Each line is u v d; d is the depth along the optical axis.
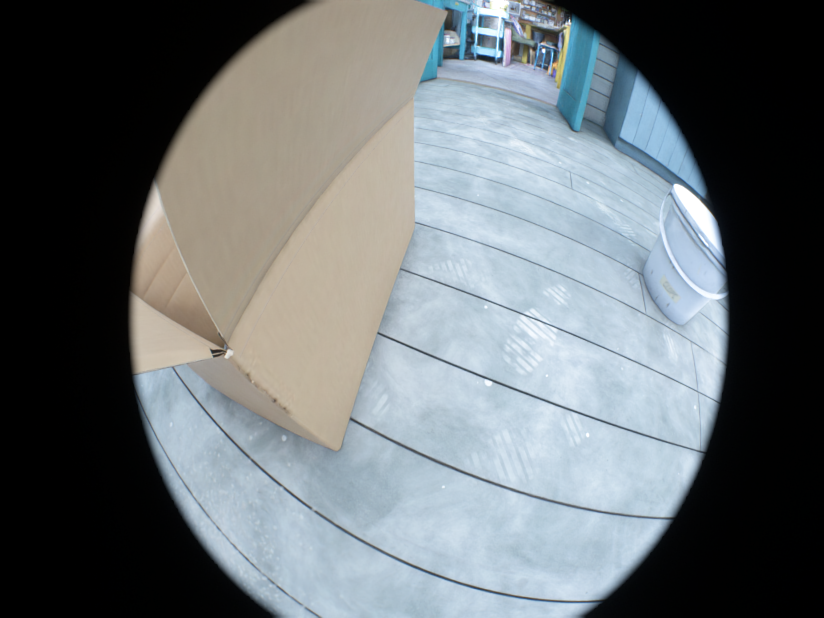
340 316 0.309
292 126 0.118
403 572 0.280
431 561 0.290
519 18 2.921
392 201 0.422
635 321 0.510
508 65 2.775
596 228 0.687
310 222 0.209
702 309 0.547
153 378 0.386
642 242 0.682
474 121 1.092
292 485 0.333
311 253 0.222
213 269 0.100
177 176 0.054
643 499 0.307
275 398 0.197
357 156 0.265
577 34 0.939
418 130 0.992
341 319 0.314
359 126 0.226
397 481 0.351
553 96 1.772
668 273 0.474
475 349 0.468
